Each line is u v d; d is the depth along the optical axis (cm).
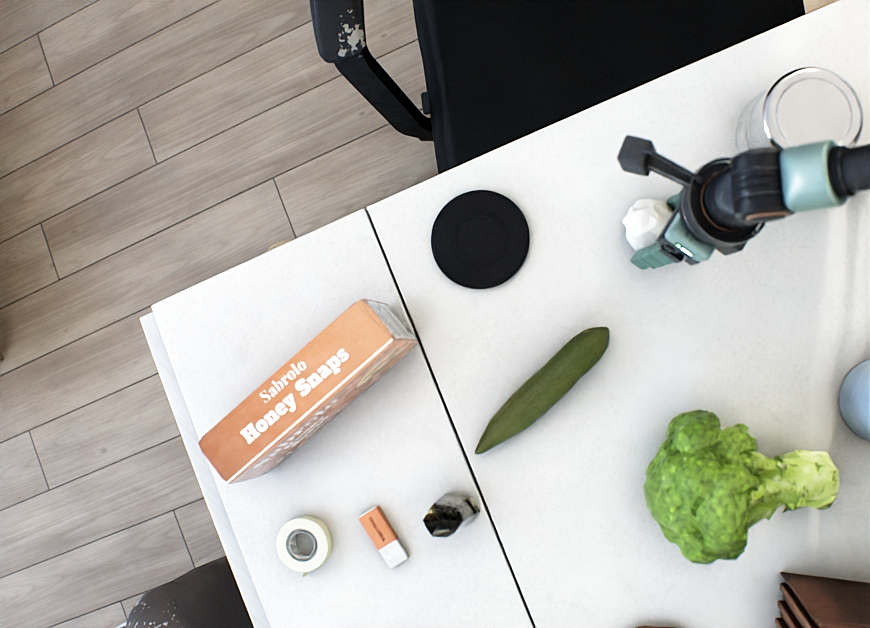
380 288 101.9
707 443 83.9
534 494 97.5
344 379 90.7
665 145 97.4
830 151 66.3
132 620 126.2
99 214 190.2
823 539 92.0
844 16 94.8
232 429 92.4
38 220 192.8
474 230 99.6
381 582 99.8
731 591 93.3
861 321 92.7
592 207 98.3
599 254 97.9
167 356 109.6
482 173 100.7
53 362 190.1
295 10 185.1
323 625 100.7
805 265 94.0
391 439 100.6
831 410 92.7
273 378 92.0
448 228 100.1
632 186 97.7
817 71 84.7
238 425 92.4
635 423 96.1
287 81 184.4
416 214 101.7
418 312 101.0
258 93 185.4
